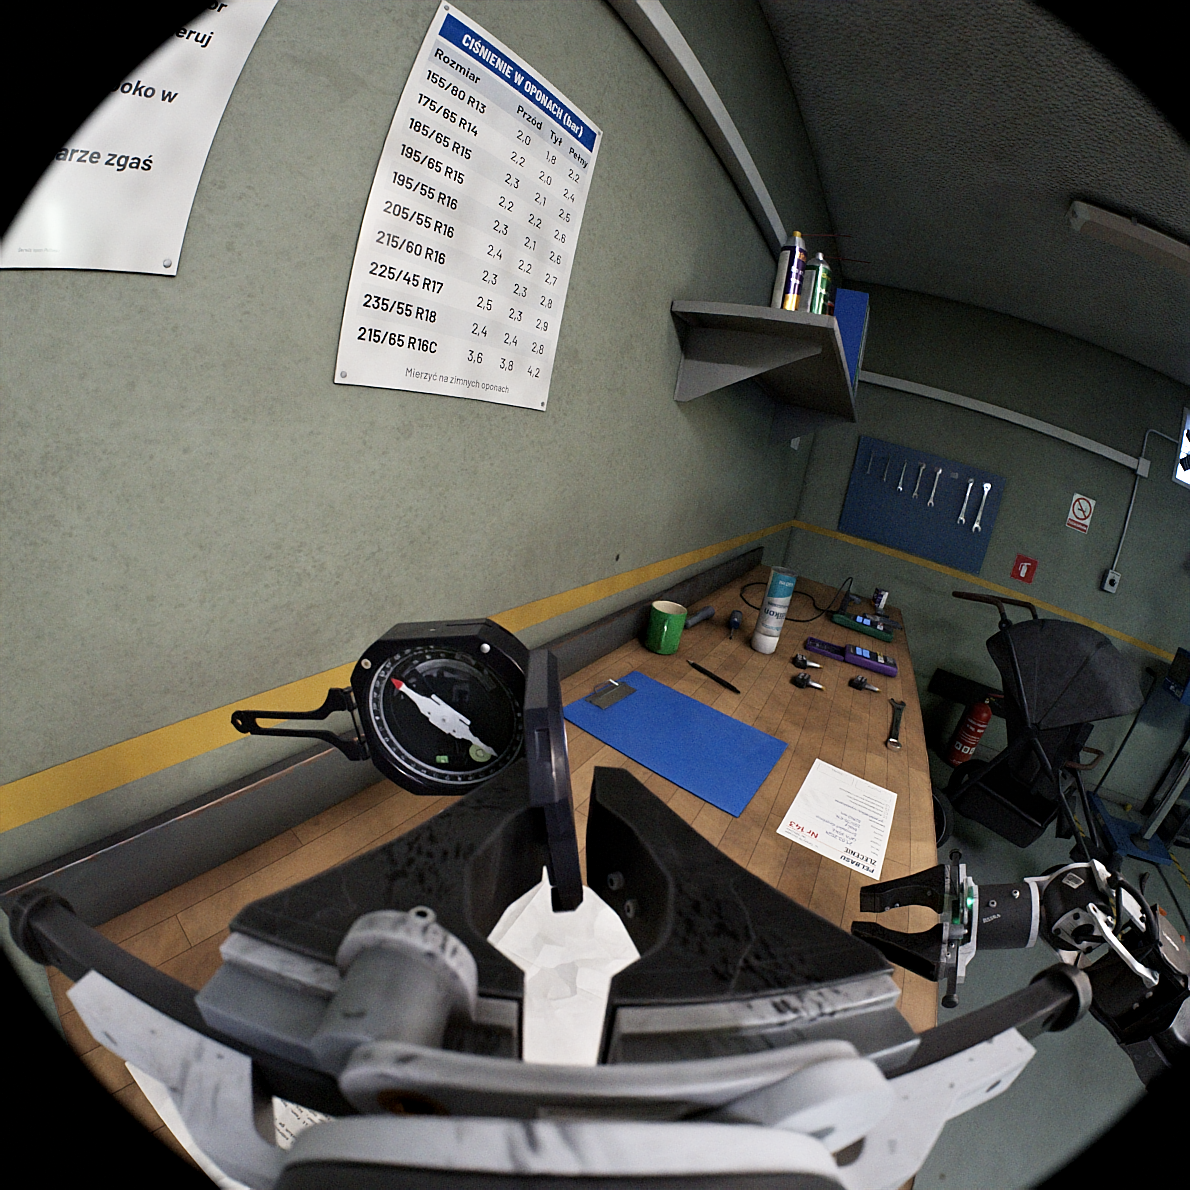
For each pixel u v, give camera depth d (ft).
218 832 0.996
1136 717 5.565
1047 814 4.414
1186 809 4.960
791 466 7.241
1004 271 4.812
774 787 2.048
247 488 0.973
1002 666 4.712
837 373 3.282
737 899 0.224
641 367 2.468
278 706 1.216
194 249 0.607
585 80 1.255
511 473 1.882
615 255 1.918
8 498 0.419
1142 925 0.521
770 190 3.217
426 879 0.207
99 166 0.305
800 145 3.526
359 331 1.085
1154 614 5.562
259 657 1.128
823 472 8.582
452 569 1.763
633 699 2.596
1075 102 1.429
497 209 1.278
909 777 2.226
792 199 3.770
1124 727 6.100
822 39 2.106
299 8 0.401
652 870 0.262
